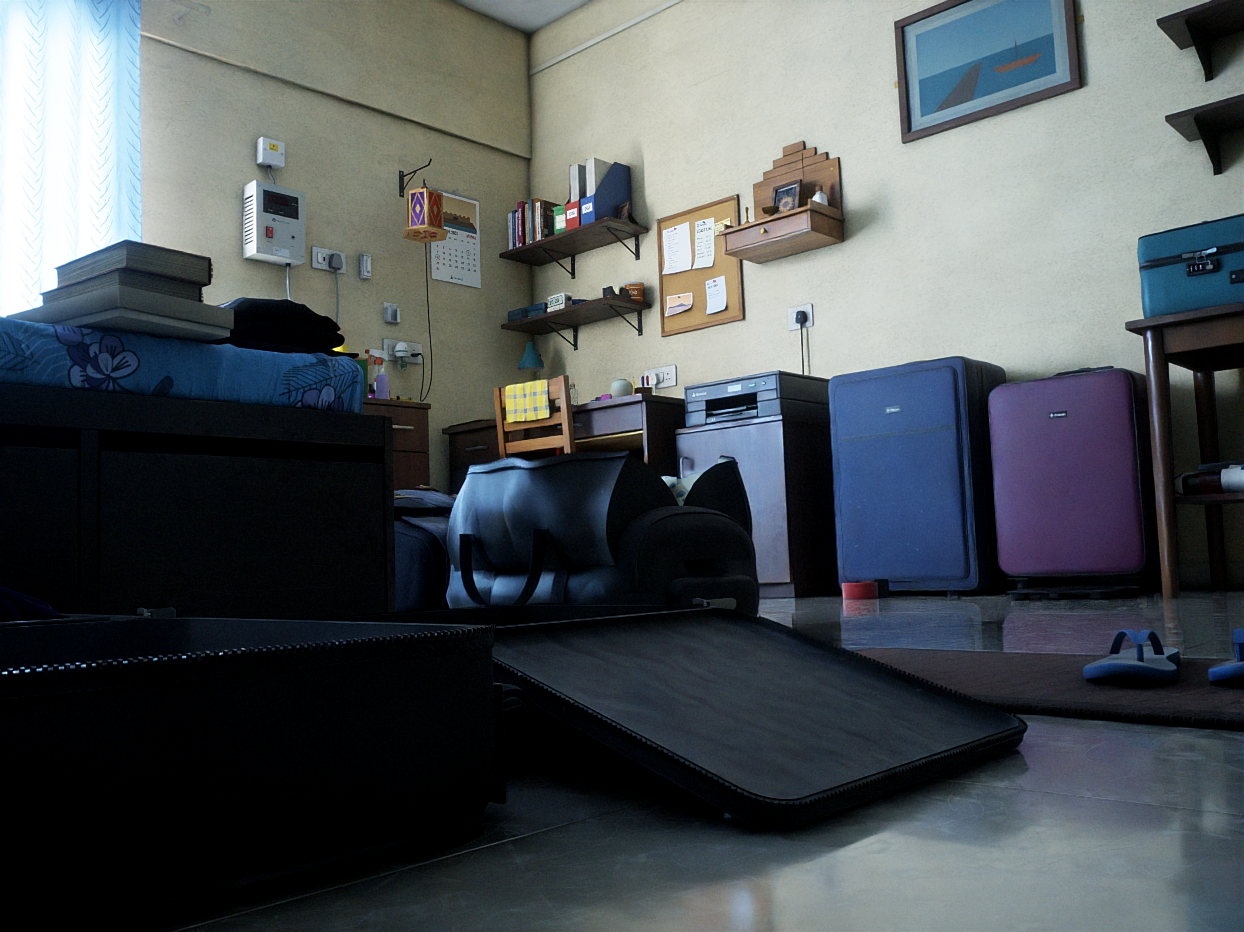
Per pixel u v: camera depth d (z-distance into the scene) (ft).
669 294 15.202
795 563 11.924
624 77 16.020
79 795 1.414
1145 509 9.848
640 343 15.594
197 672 1.541
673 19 15.389
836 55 13.475
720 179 14.686
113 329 5.033
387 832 1.761
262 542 5.363
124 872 1.449
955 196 12.302
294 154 14.308
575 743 2.814
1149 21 10.898
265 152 13.820
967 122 12.171
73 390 4.766
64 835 1.396
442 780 1.836
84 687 1.427
